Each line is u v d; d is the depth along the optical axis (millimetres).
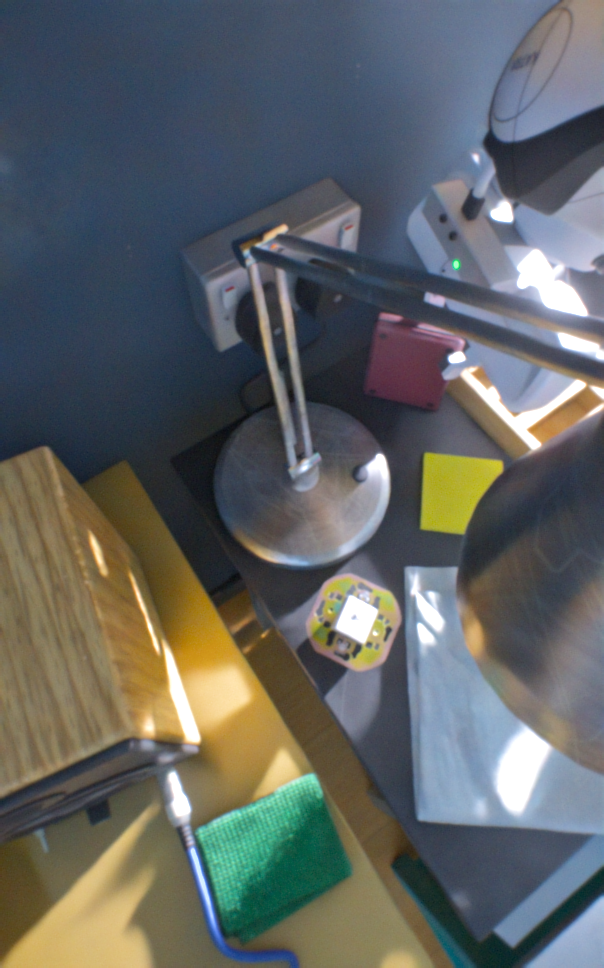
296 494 577
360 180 540
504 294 222
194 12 348
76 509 375
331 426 610
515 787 490
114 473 619
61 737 303
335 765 1179
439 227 433
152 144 396
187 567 580
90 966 454
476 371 621
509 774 496
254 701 531
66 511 353
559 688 186
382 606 532
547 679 189
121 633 363
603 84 247
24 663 317
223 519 574
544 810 480
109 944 460
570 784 493
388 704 521
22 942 460
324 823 483
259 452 597
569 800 486
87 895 472
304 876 470
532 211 414
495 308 224
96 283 457
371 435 611
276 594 559
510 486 220
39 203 382
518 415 630
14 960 456
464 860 475
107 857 483
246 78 399
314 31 401
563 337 435
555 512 186
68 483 383
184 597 568
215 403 687
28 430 539
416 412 639
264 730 522
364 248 623
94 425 589
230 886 466
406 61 466
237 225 488
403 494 601
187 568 579
